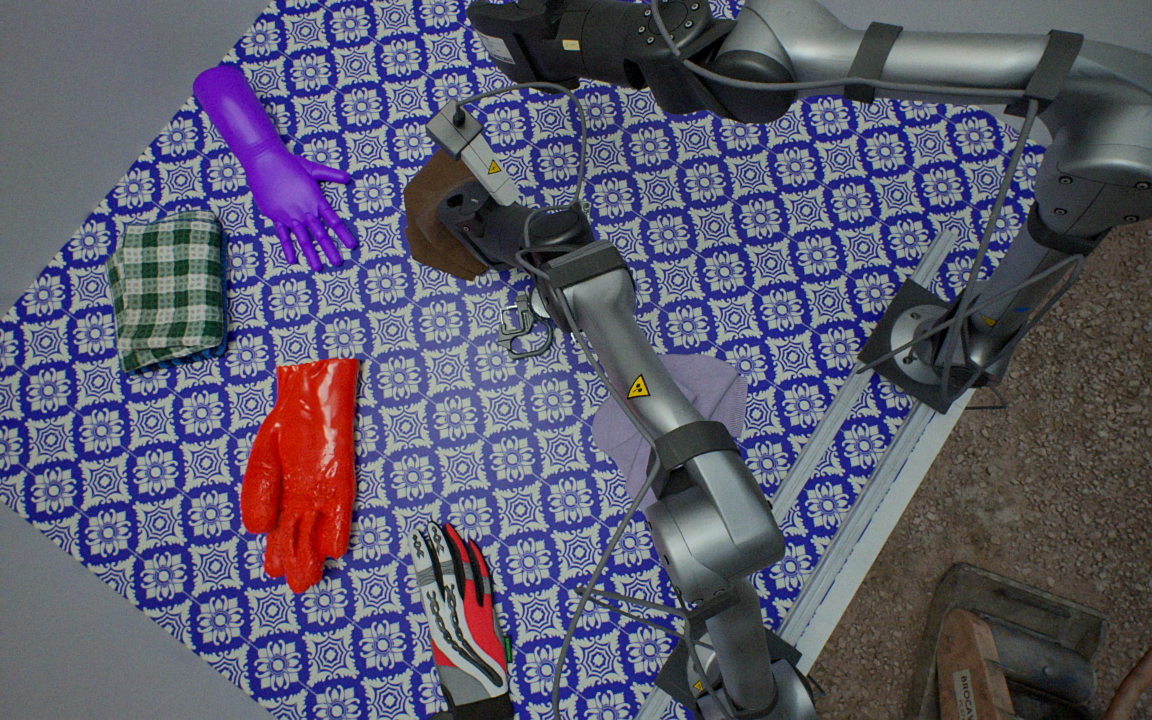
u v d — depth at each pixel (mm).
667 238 799
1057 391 1486
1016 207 808
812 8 387
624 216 804
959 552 1426
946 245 780
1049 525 1438
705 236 800
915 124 825
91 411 762
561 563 738
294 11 845
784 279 792
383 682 717
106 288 785
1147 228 1549
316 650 722
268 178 769
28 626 610
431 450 757
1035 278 419
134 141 791
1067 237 398
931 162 817
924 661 1365
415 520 744
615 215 804
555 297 462
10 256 738
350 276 789
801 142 820
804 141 821
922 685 1345
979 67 330
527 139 819
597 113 825
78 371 769
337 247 795
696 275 792
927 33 350
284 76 831
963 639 1279
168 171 809
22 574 664
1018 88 327
